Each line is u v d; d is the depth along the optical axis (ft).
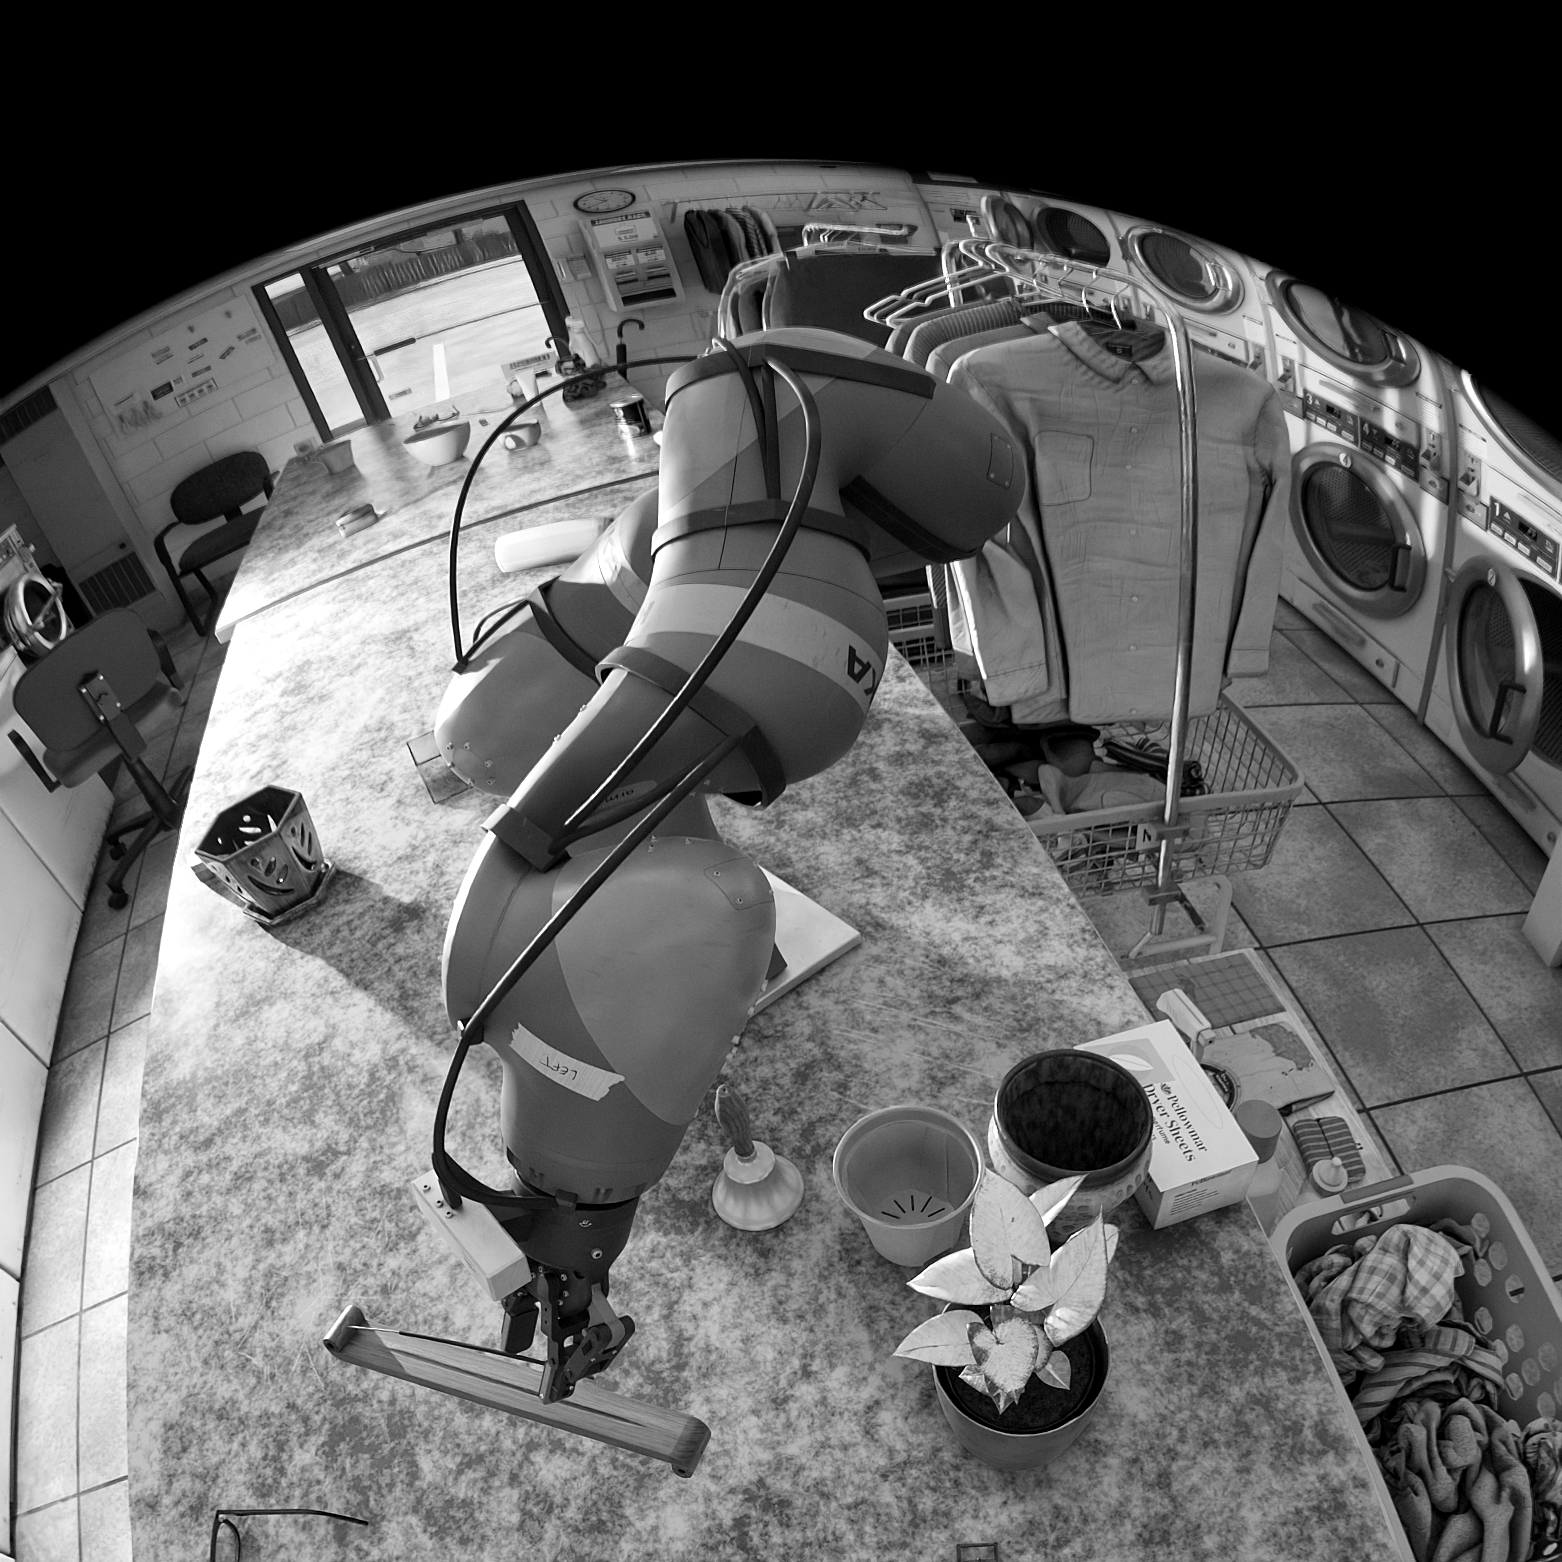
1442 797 7.394
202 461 10.081
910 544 1.739
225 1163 3.873
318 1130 3.839
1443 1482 3.399
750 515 1.427
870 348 1.317
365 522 6.218
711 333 10.336
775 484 1.386
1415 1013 6.659
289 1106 3.911
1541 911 6.417
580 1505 3.182
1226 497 3.283
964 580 3.752
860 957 3.712
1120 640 4.190
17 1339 7.470
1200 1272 3.126
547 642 2.260
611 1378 3.301
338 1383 3.451
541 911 1.665
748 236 7.354
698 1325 3.315
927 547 1.744
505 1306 2.473
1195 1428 2.976
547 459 6.278
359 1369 3.455
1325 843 7.310
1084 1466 2.992
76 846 9.265
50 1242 7.882
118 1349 7.356
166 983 4.357
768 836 4.009
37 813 8.443
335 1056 3.959
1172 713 4.160
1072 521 3.498
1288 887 7.187
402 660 5.110
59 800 8.890
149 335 6.300
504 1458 3.268
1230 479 3.168
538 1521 3.185
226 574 12.469
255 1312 3.606
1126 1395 3.040
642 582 2.007
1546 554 4.417
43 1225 7.969
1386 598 6.847
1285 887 7.190
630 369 10.855
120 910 9.399
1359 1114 6.457
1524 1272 3.676
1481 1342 3.758
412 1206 3.638
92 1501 6.960
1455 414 3.774
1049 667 4.300
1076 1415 3.023
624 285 8.586
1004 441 1.500
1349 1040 6.656
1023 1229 2.402
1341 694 8.007
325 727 4.958
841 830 3.965
